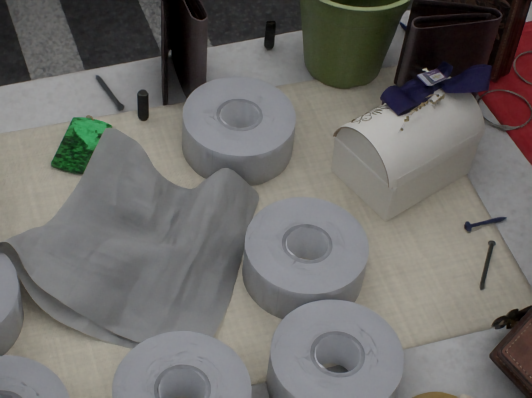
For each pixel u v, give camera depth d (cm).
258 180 96.0
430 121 92.4
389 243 93.1
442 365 85.7
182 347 80.6
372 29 98.1
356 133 92.0
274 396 81.5
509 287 90.9
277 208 89.8
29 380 78.0
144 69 104.9
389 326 83.0
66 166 95.6
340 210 90.1
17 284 83.2
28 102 101.1
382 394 79.2
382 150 90.0
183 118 95.7
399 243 93.2
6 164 96.0
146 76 104.3
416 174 92.2
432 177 94.6
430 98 93.7
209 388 78.6
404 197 93.7
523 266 92.5
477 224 94.4
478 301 89.8
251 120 98.5
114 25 220.7
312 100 103.5
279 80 105.1
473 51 99.3
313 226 88.8
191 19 94.6
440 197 96.8
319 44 101.0
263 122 95.9
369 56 101.3
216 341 81.1
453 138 93.4
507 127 102.6
